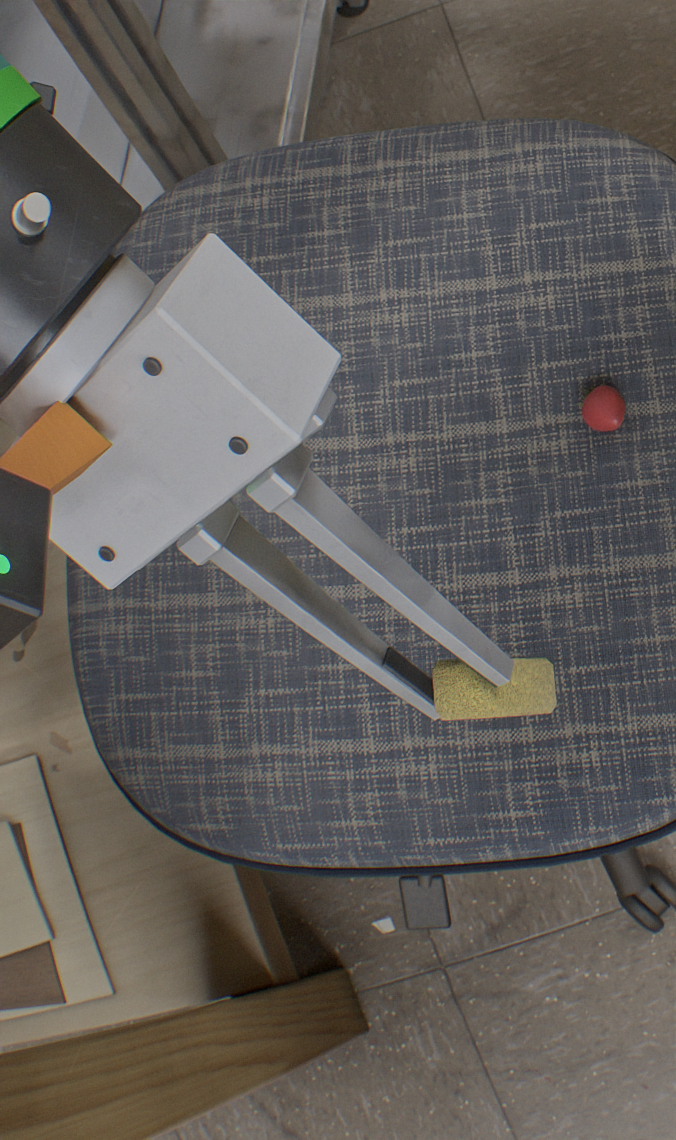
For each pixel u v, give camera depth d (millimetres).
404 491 718
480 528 708
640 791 649
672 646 675
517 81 1372
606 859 968
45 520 338
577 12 1406
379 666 461
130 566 425
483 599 690
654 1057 978
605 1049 981
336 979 969
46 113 392
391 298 762
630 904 994
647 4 1409
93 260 372
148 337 373
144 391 384
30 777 898
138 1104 542
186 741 654
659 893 998
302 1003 862
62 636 953
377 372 746
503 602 689
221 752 651
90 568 428
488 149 801
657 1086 966
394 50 1392
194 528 431
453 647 451
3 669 940
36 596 321
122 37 781
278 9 1238
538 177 790
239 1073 686
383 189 789
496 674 457
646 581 690
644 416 728
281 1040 783
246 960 849
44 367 373
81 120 1075
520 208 781
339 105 1365
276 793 644
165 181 937
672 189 793
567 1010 997
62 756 912
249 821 640
